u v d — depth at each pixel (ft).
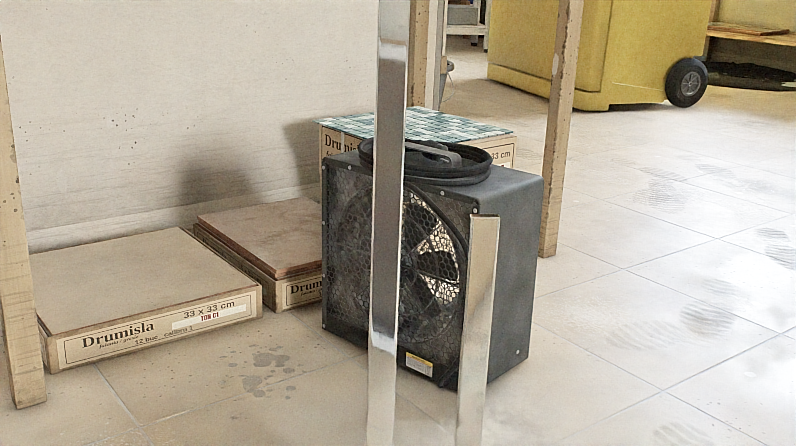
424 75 6.284
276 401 3.660
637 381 3.940
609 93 10.172
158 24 5.055
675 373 4.027
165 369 3.893
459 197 3.467
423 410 3.631
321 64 5.856
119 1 4.871
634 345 4.295
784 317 4.689
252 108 5.623
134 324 3.992
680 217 6.373
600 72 10.013
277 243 4.832
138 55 5.036
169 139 5.321
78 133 4.953
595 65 9.955
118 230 5.292
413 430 3.481
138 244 4.886
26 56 4.648
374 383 2.327
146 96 5.143
